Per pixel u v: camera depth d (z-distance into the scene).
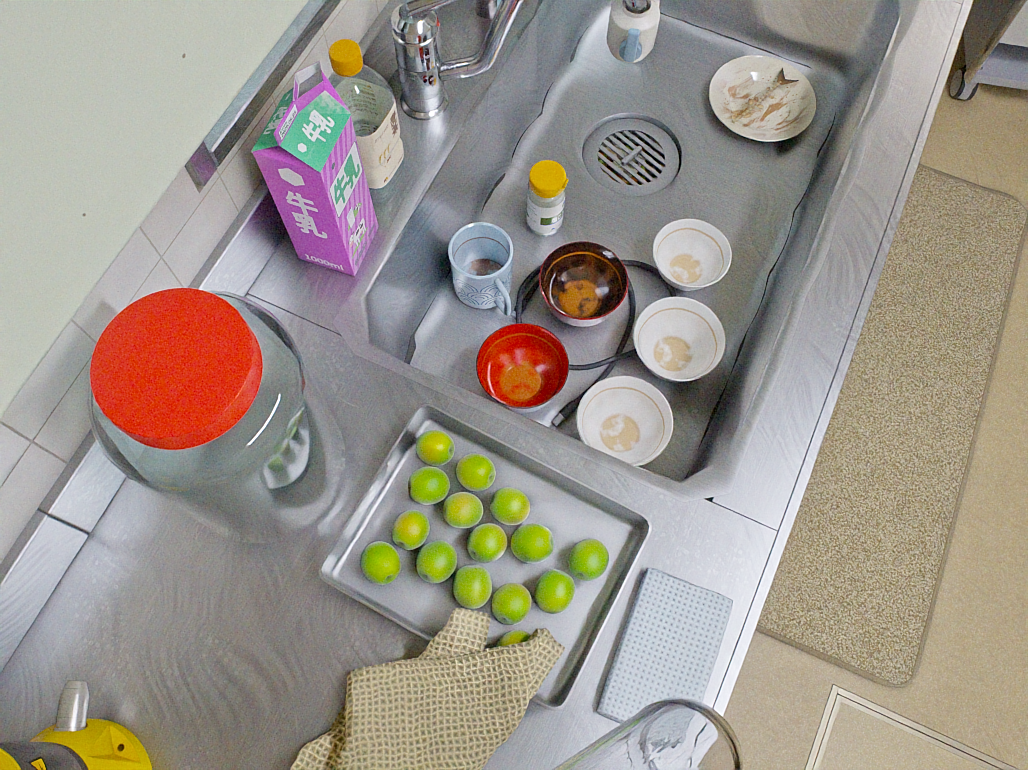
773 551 0.840
